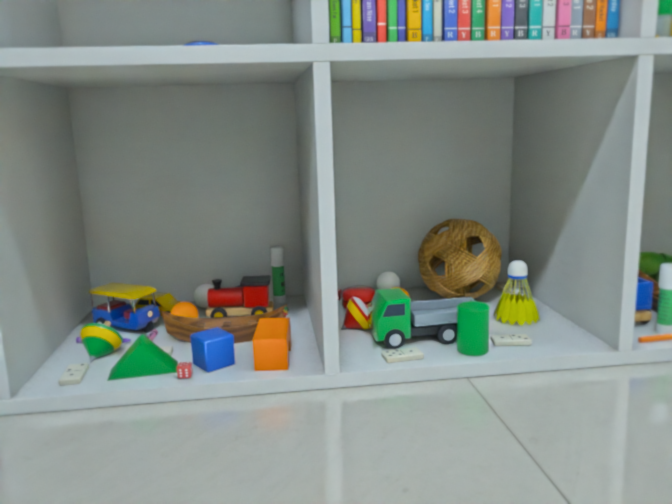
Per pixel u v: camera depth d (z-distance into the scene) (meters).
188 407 0.688
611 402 0.670
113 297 0.936
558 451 0.576
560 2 0.697
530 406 0.666
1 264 0.676
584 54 0.682
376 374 0.729
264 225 1.026
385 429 0.626
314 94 0.656
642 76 0.696
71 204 0.933
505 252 1.089
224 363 0.747
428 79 1.011
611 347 0.778
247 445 0.603
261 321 0.795
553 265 0.924
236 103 0.981
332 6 0.678
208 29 0.953
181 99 0.969
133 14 0.936
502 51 0.670
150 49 0.625
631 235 0.734
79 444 0.616
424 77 0.961
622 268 0.746
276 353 0.733
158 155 0.982
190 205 1.004
